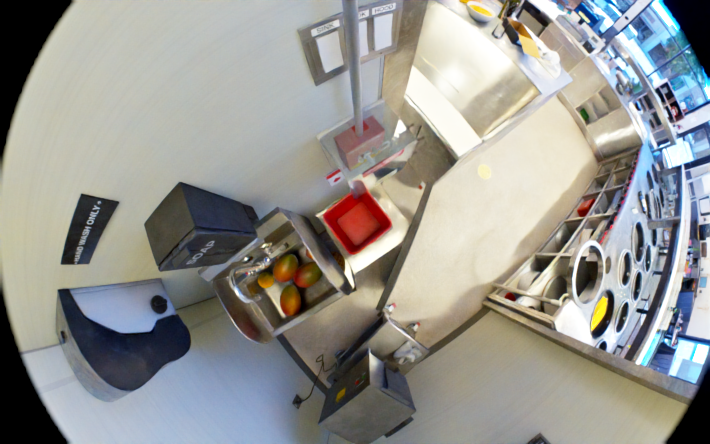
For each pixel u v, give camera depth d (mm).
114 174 149
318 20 183
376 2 184
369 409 771
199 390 617
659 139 841
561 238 1569
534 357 813
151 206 253
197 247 297
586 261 969
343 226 1061
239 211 441
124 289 304
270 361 1256
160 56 99
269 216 651
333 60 252
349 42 204
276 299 956
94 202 136
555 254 1333
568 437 280
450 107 845
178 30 91
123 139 132
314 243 809
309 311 829
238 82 203
